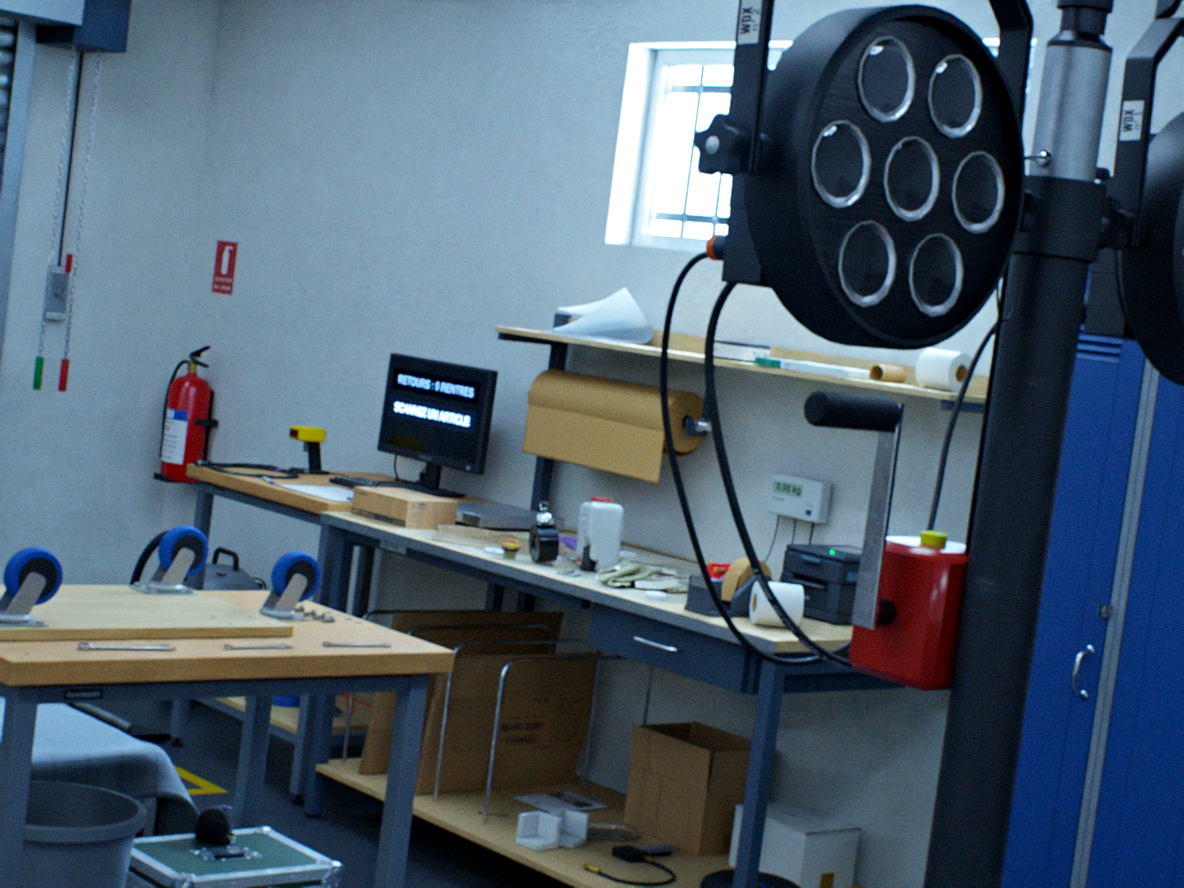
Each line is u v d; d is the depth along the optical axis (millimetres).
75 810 3837
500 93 6747
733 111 1372
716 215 6232
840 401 1569
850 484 5553
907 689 5374
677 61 6280
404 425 6724
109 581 8080
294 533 7504
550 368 6314
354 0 7391
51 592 3517
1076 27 1583
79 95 7730
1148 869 4244
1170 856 4208
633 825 5688
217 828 3999
